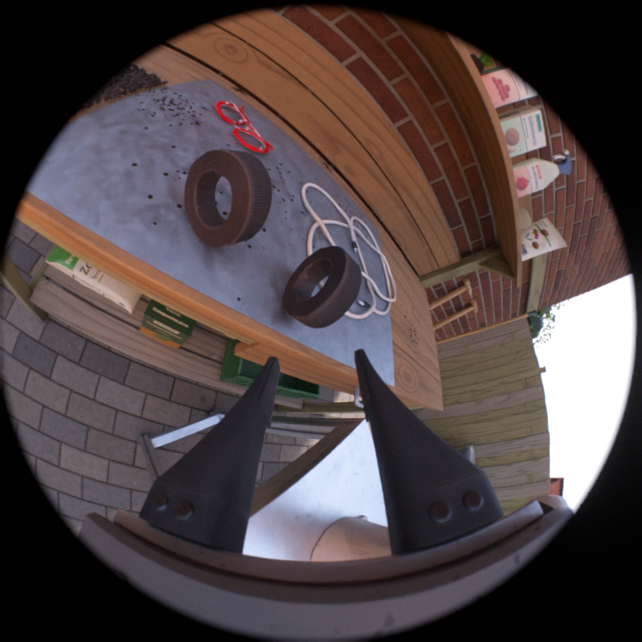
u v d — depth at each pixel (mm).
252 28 151
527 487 1089
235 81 298
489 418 1803
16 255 272
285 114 376
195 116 183
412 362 490
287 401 981
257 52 215
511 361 1855
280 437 1138
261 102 363
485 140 277
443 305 1094
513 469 1316
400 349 446
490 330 2172
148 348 594
